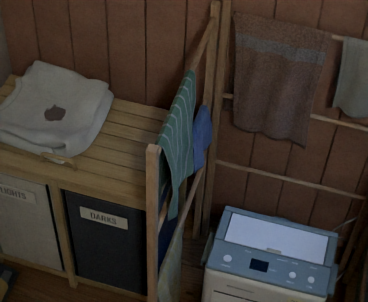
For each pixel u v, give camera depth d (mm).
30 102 2071
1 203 2098
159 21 1979
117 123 2046
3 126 1940
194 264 2450
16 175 1954
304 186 2323
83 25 2076
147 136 2012
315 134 2129
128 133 2017
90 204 1954
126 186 1889
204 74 2082
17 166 1922
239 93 1953
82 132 1935
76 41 2135
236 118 2030
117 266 2165
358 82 1783
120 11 1993
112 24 2039
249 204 2483
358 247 2233
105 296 2352
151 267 1733
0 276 2331
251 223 1932
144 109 2083
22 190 2001
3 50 2228
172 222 2356
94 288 2371
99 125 2016
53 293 2351
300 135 1994
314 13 1802
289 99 1896
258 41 1785
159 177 1612
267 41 1780
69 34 2120
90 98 2010
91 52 2151
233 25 1912
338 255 2490
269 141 2213
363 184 2230
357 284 2391
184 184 2299
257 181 2376
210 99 1971
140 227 1966
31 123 2005
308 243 1893
